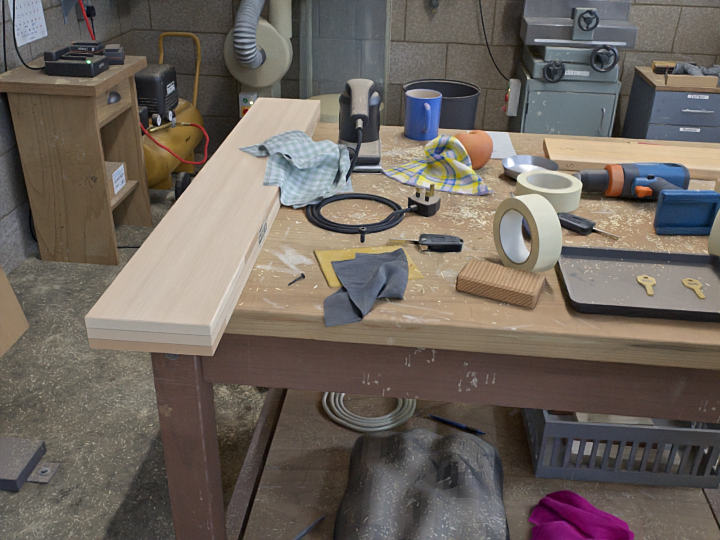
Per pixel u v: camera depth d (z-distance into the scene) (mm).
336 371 1046
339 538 1321
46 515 1752
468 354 1010
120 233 3162
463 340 932
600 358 924
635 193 1284
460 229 1183
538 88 3289
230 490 1839
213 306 864
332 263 1059
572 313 955
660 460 1555
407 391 1051
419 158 1486
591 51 3177
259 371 1060
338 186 1271
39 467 1886
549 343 921
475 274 993
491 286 972
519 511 1512
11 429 2022
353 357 1032
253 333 959
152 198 3519
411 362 1026
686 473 1575
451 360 1018
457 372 1026
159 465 1912
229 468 1908
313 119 1605
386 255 1077
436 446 1507
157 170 3241
